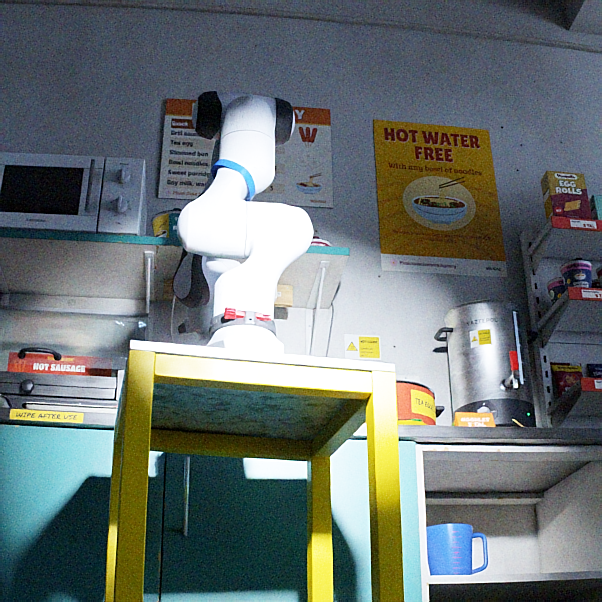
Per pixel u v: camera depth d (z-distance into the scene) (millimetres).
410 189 3014
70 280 2602
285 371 1405
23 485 1857
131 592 1206
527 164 3128
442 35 3344
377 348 2749
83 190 2468
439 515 2518
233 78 3127
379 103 3158
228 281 1635
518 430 2031
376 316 2797
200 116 1881
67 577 1787
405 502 1947
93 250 2440
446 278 2886
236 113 1789
